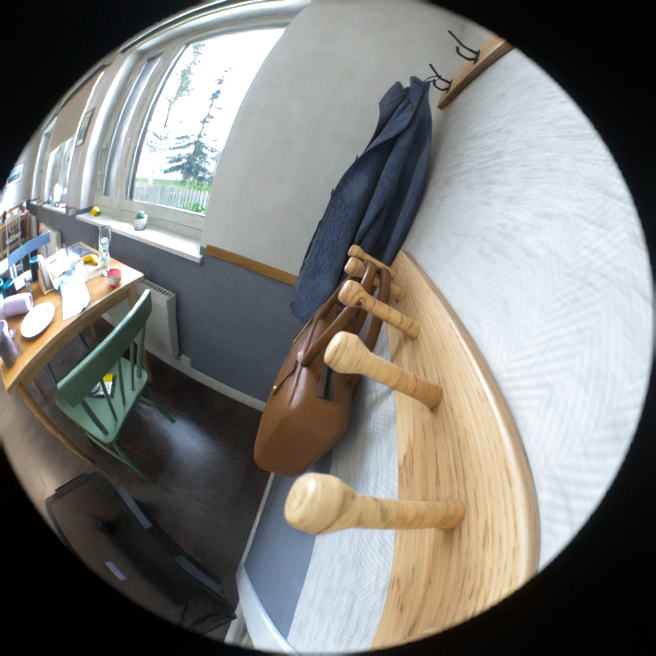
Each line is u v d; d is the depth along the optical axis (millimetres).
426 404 126
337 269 477
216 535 558
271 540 348
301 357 301
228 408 1187
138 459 683
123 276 666
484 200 152
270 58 345
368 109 449
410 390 122
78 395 239
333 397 246
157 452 775
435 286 215
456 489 69
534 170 75
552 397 52
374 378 122
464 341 123
